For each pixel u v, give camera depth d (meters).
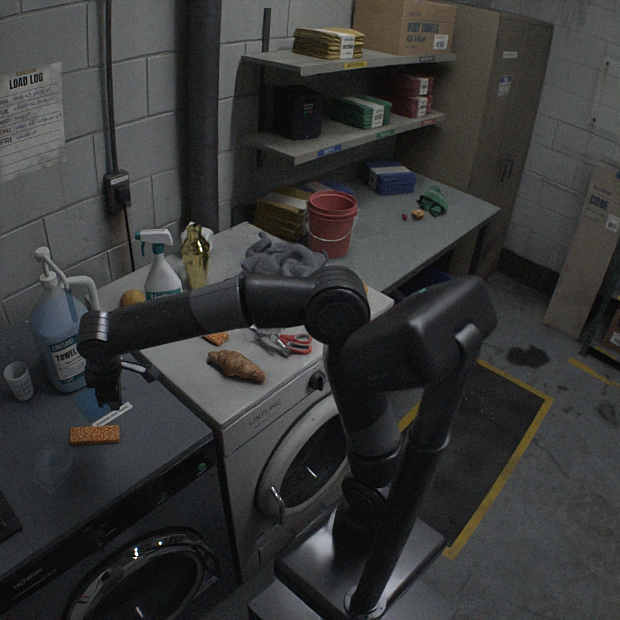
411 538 1.090
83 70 1.212
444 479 2.185
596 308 3.257
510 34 2.163
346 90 2.177
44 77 1.120
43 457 0.961
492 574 1.801
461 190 2.552
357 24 1.929
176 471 1.050
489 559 1.860
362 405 0.846
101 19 1.165
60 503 0.880
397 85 2.160
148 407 1.128
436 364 0.472
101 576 0.943
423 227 2.146
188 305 0.760
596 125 2.743
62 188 1.339
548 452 2.343
